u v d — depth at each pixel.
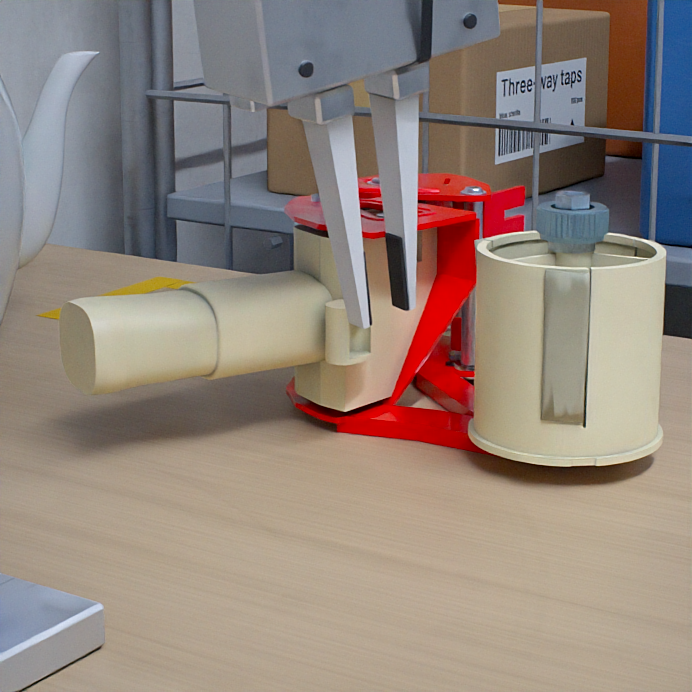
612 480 0.687
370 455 0.717
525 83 1.142
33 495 0.668
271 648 0.537
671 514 0.651
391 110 0.676
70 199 1.207
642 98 1.322
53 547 0.617
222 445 0.729
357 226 0.680
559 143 1.193
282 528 0.637
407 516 0.649
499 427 0.684
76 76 0.915
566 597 0.576
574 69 1.196
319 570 0.598
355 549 0.617
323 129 0.658
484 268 0.679
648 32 1.004
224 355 0.704
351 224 0.677
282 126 1.171
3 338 0.894
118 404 0.784
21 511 0.651
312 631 0.550
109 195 1.243
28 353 0.866
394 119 0.677
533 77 1.150
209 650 0.536
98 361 0.680
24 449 0.722
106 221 1.244
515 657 0.531
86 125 1.210
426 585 0.586
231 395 0.798
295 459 0.712
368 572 0.597
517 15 1.186
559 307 0.657
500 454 0.683
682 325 1.912
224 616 0.560
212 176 1.346
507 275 0.667
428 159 1.108
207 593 0.578
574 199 0.678
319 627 0.553
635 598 0.575
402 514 0.651
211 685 0.512
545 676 0.518
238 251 1.390
